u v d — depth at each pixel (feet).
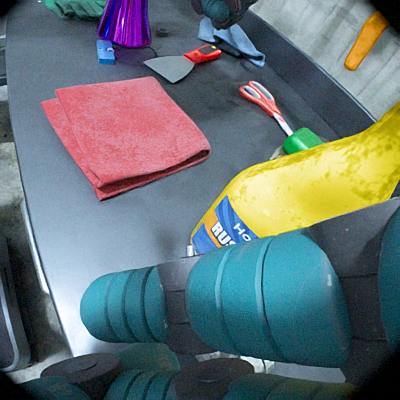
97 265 0.663
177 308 0.202
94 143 0.809
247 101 1.452
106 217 0.751
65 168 0.799
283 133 1.379
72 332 0.550
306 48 1.822
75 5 1.437
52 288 0.590
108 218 0.751
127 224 0.761
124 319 0.220
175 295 0.206
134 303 0.219
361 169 0.328
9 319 1.946
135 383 0.224
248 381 0.181
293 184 0.413
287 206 0.433
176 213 0.842
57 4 1.423
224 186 0.990
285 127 1.378
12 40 1.108
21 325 2.189
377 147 0.309
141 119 0.962
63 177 0.778
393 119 0.285
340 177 0.349
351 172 0.337
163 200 0.855
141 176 0.851
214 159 1.062
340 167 0.349
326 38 1.629
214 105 1.306
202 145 0.944
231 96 1.423
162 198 0.859
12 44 1.088
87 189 0.783
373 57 1.427
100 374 0.227
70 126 0.838
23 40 1.132
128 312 0.217
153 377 0.231
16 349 1.826
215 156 1.075
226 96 1.404
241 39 1.791
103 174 0.709
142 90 1.066
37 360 2.322
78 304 0.591
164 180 0.907
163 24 1.756
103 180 0.697
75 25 1.368
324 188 0.372
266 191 0.453
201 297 0.173
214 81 1.462
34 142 0.814
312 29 1.722
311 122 1.591
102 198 0.761
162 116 1.013
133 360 0.285
